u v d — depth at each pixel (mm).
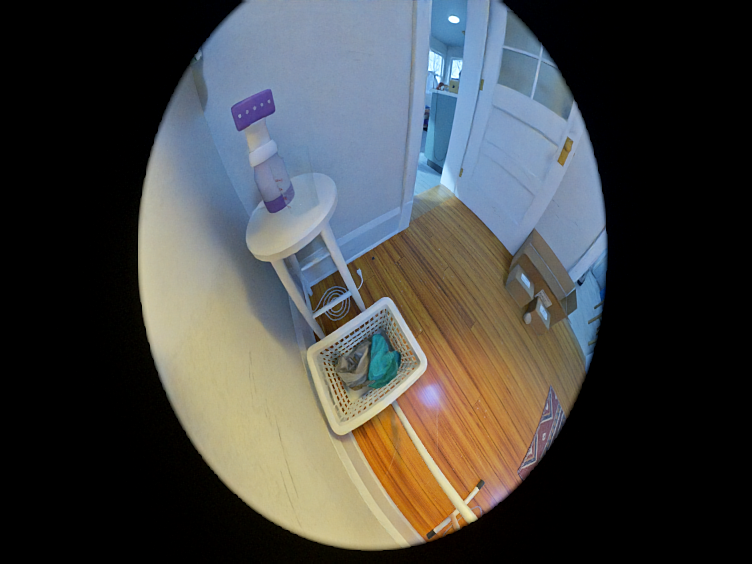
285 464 113
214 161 213
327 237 364
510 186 769
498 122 651
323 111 385
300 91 302
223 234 238
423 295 806
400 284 854
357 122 477
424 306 769
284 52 195
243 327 223
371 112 477
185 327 74
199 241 146
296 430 207
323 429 308
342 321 740
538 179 513
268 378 228
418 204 1280
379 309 539
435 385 533
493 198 965
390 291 832
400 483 276
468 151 1052
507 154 692
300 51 219
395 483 278
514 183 725
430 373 569
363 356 534
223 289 195
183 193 103
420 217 1186
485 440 305
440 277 865
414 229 1107
